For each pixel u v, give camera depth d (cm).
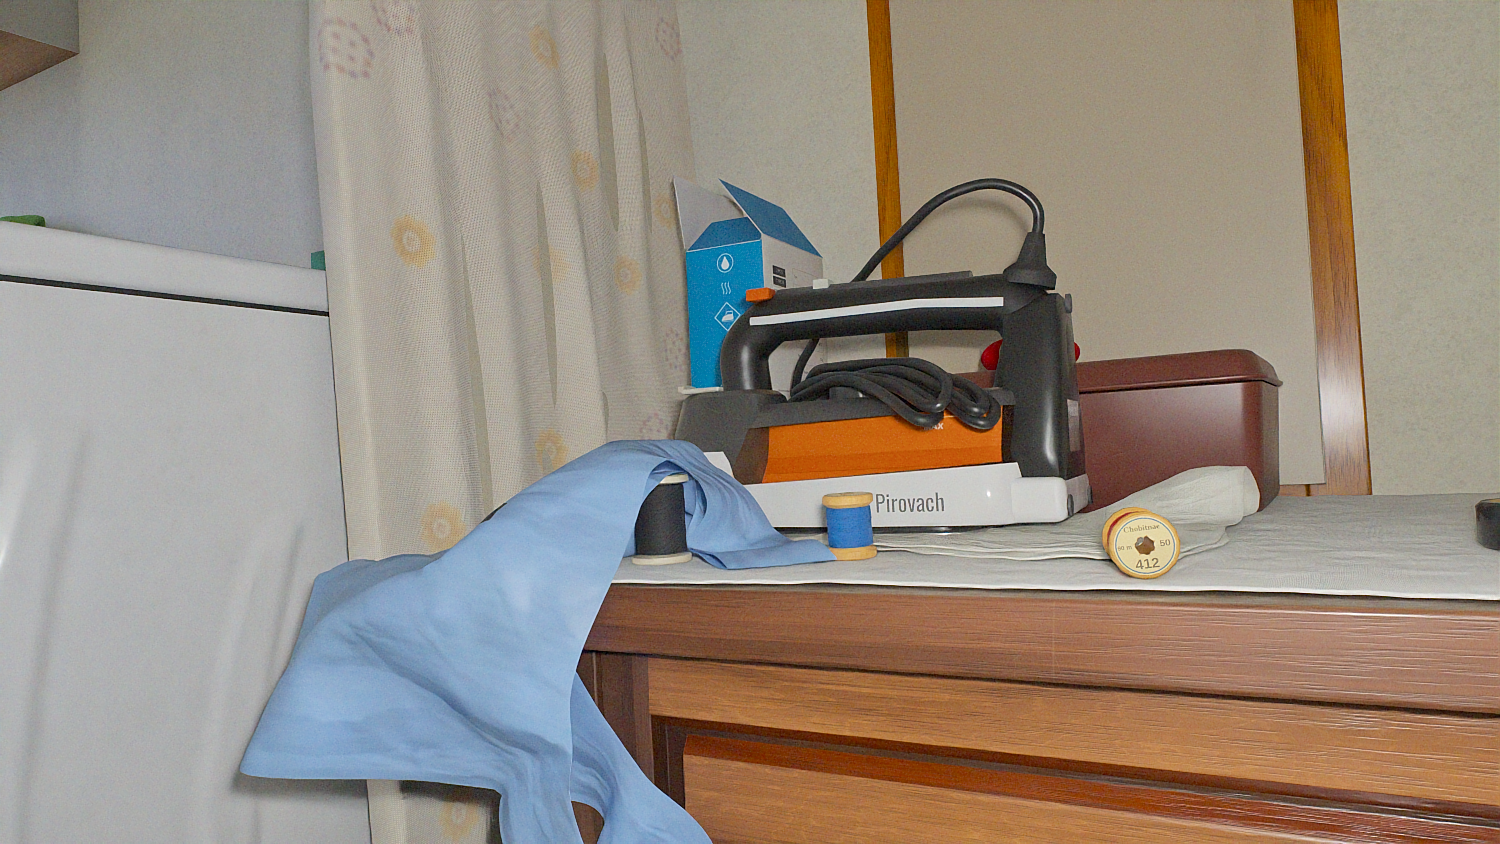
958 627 36.4
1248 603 31.9
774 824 42.9
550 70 90.0
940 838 39.1
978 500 54.4
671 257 103.9
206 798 64.1
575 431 86.5
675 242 104.8
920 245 100.8
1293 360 84.0
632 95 99.5
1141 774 35.8
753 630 40.8
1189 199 88.1
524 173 85.6
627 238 97.5
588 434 86.6
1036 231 59.2
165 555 63.1
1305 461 83.6
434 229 75.1
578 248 88.3
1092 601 34.1
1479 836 30.9
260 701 67.6
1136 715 35.4
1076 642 34.3
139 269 62.6
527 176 85.9
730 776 44.0
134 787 60.6
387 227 71.7
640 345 97.0
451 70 79.6
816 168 110.6
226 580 66.4
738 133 115.8
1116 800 36.1
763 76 114.1
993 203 97.0
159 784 61.9
